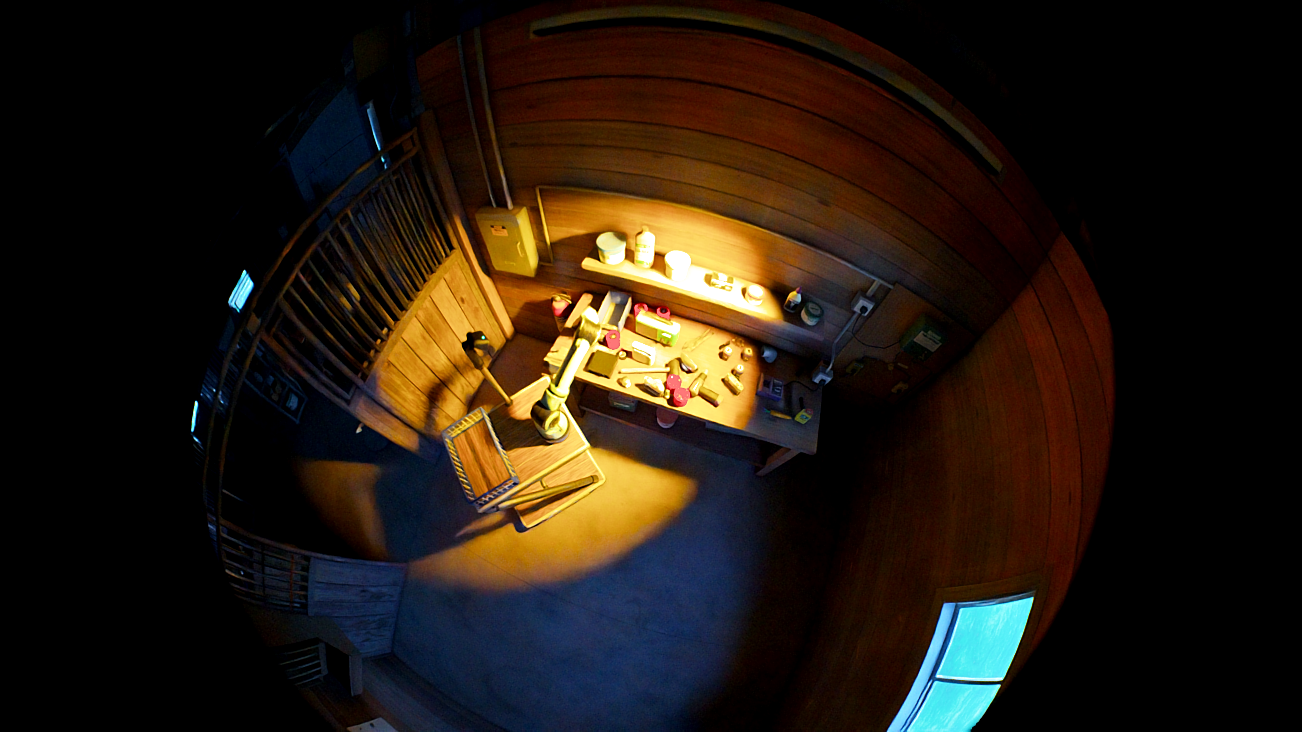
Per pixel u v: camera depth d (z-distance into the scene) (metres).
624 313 1.926
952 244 0.830
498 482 1.446
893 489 1.710
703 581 2.102
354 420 2.476
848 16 0.296
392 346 1.552
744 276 1.610
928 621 0.771
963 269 0.880
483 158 1.291
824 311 1.583
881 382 1.815
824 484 2.454
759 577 2.108
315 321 0.884
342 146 1.016
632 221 1.529
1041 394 0.510
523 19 0.522
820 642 1.613
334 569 1.011
